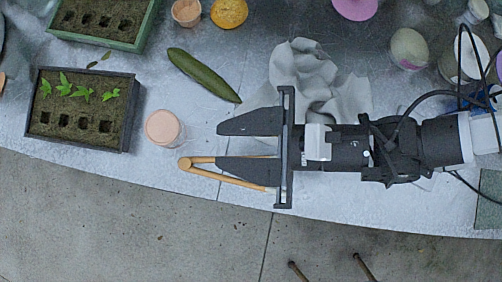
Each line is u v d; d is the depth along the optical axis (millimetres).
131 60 706
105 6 670
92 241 1523
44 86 639
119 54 707
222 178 667
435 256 1529
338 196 683
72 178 1550
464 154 343
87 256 1515
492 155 694
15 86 699
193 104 698
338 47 713
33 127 644
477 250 1530
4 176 1544
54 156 685
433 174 673
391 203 682
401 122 384
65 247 1516
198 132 693
